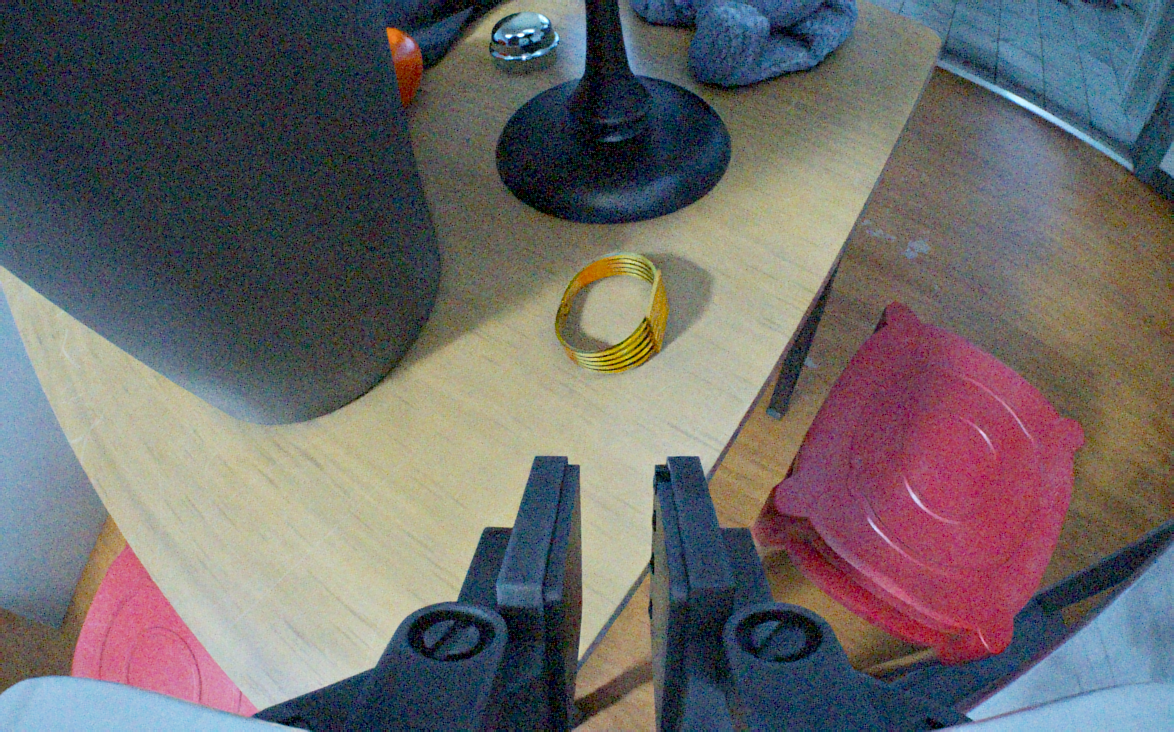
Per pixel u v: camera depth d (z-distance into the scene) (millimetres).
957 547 509
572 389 309
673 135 371
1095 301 1163
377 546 276
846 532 530
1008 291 1195
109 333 199
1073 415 1033
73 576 1006
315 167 205
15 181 113
